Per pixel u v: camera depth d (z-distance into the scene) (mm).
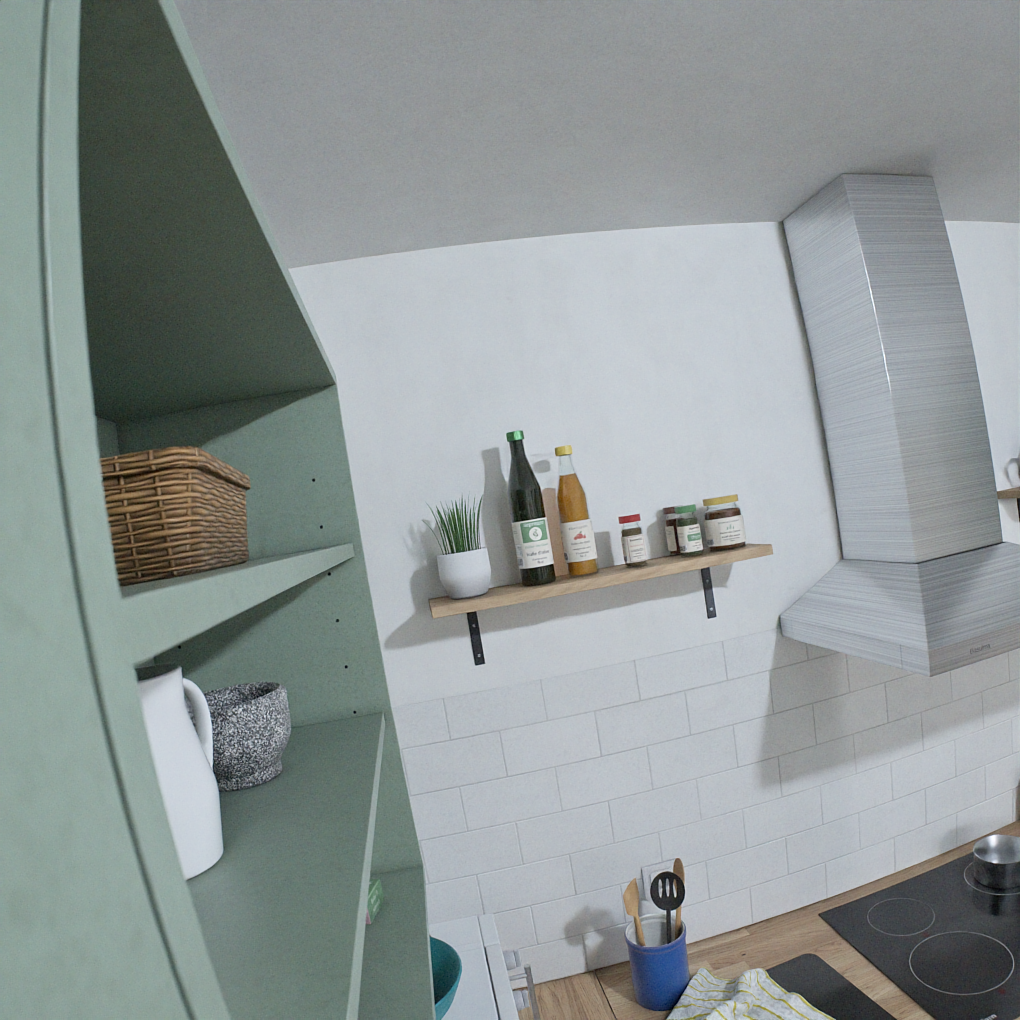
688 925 1470
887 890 1478
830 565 1520
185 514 429
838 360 1404
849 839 1525
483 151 1029
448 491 1404
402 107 868
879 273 1258
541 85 866
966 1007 1034
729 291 1486
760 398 1496
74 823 104
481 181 1132
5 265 107
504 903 1413
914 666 1055
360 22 678
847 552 1493
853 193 1251
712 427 1480
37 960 82
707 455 1478
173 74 260
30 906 85
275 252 487
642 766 1453
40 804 95
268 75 738
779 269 1504
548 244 1431
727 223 1485
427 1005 641
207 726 608
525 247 1424
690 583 1473
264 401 932
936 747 1558
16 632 99
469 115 917
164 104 279
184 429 917
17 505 106
